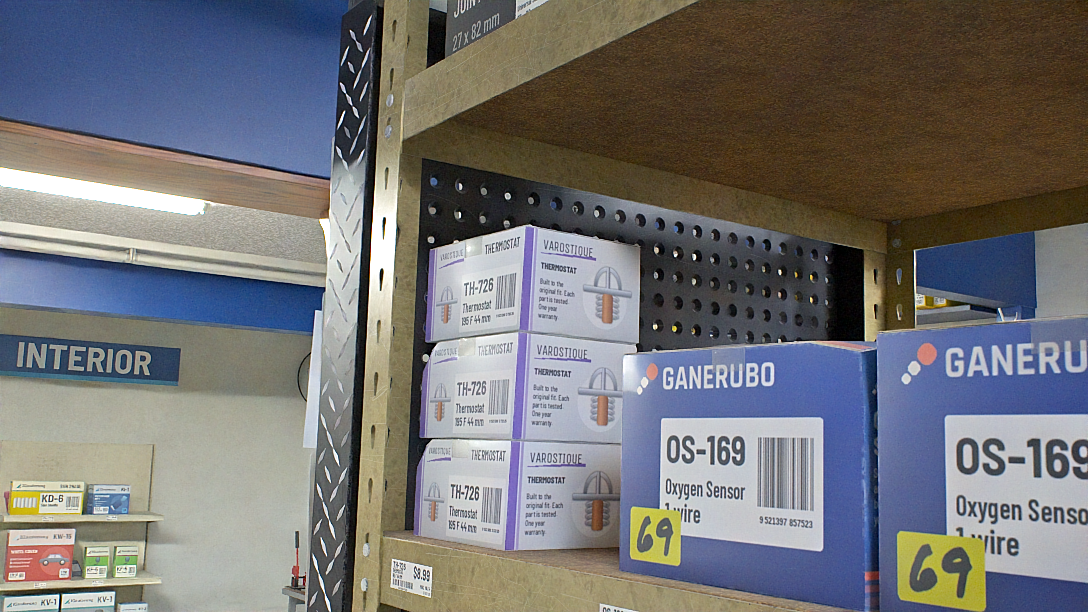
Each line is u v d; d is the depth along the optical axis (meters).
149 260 4.932
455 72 0.721
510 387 0.666
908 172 0.947
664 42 0.667
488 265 0.705
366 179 0.812
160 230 4.695
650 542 0.538
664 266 1.054
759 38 0.656
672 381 0.537
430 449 0.738
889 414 0.431
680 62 0.700
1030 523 0.379
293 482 7.674
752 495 0.487
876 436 0.446
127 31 1.908
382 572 0.734
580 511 0.684
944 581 0.404
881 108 0.778
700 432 0.518
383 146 0.796
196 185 2.124
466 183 0.929
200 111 1.972
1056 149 0.865
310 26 2.117
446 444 0.721
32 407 6.724
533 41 0.644
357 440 0.846
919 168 0.933
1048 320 0.382
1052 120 0.793
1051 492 0.374
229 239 4.854
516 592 0.600
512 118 0.829
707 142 0.876
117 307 5.132
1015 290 3.503
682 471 0.525
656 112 0.803
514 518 0.654
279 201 2.242
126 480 6.944
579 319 0.695
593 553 0.651
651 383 0.550
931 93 0.744
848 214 1.115
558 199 0.986
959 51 0.667
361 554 0.758
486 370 0.691
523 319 0.668
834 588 0.445
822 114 0.796
